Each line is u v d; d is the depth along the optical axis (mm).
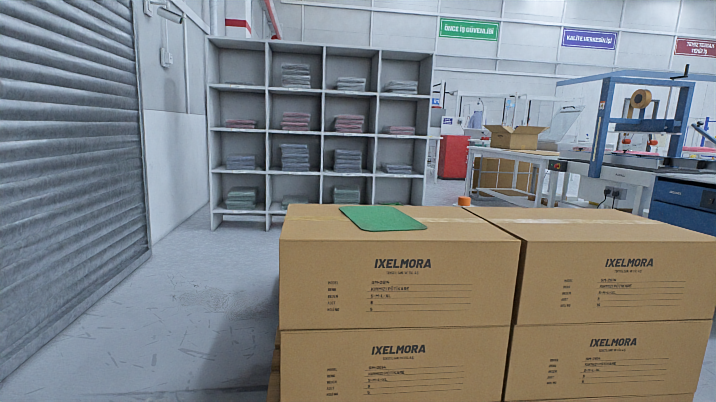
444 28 13027
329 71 3804
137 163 2631
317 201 4044
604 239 899
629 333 946
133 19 2507
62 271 1838
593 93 12091
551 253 875
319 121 3886
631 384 978
